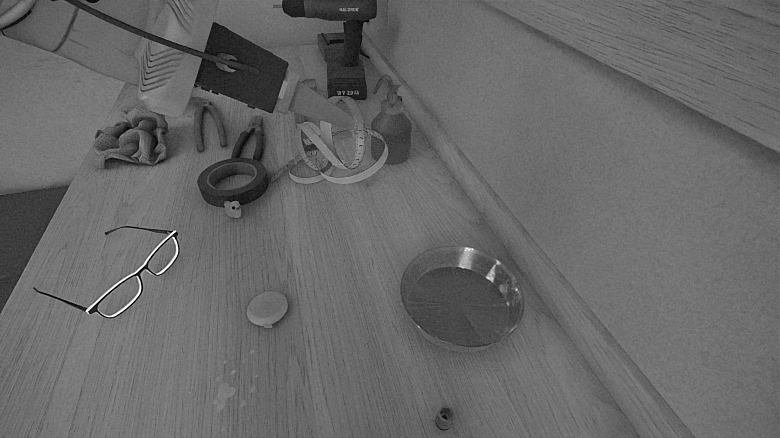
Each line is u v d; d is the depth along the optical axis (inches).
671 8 10.20
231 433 14.60
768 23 8.29
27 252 42.56
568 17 13.71
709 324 11.96
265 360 16.84
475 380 16.40
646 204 13.35
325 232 23.02
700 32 9.63
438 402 15.67
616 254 15.06
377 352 17.26
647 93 12.56
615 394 15.75
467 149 25.94
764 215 10.01
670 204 12.49
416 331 18.11
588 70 14.74
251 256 21.42
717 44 9.31
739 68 8.96
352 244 22.32
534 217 19.90
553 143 17.44
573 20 13.51
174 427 14.71
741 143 10.22
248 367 16.58
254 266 20.88
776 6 8.11
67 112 47.94
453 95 26.51
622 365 15.09
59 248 21.51
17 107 45.99
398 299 19.47
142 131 27.92
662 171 12.55
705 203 11.41
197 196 25.29
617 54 12.05
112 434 14.47
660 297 13.48
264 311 18.14
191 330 17.85
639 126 13.06
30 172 51.24
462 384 16.26
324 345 17.45
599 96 14.46
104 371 16.29
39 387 15.71
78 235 22.31
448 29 25.44
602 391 16.18
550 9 14.49
